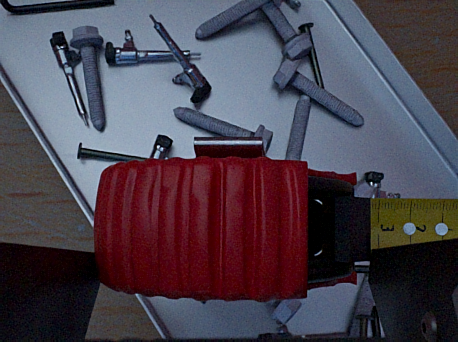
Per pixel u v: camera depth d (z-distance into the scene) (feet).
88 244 1.009
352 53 1.088
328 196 0.519
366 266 0.989
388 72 1.056
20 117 1.048
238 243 0.448
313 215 0.622
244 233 0.451
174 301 0.991
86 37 1.019
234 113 1.059
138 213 0.474
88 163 1.032
